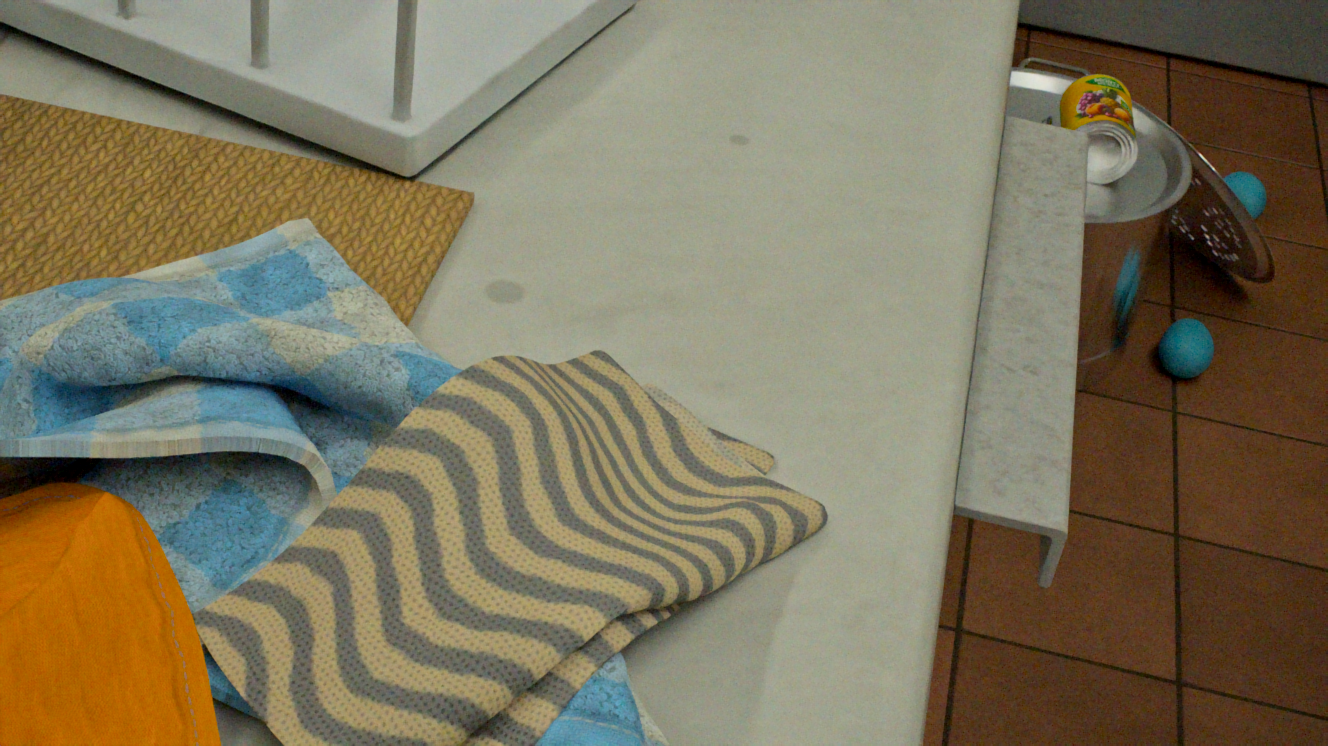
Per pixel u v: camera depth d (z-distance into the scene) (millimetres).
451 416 443
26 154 589
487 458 435
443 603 413
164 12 637
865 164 650
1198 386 2007
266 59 614
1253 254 2035
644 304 568
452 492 431
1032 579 1732
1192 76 2598
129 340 463
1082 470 1870
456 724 398
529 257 582
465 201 595
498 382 452
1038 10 2627
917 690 457
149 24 629
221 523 450
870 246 608
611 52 696
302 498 452
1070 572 1746
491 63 635
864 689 450
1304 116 2539
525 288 568
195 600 433
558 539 425
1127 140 1857
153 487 453
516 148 633
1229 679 1656
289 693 408
